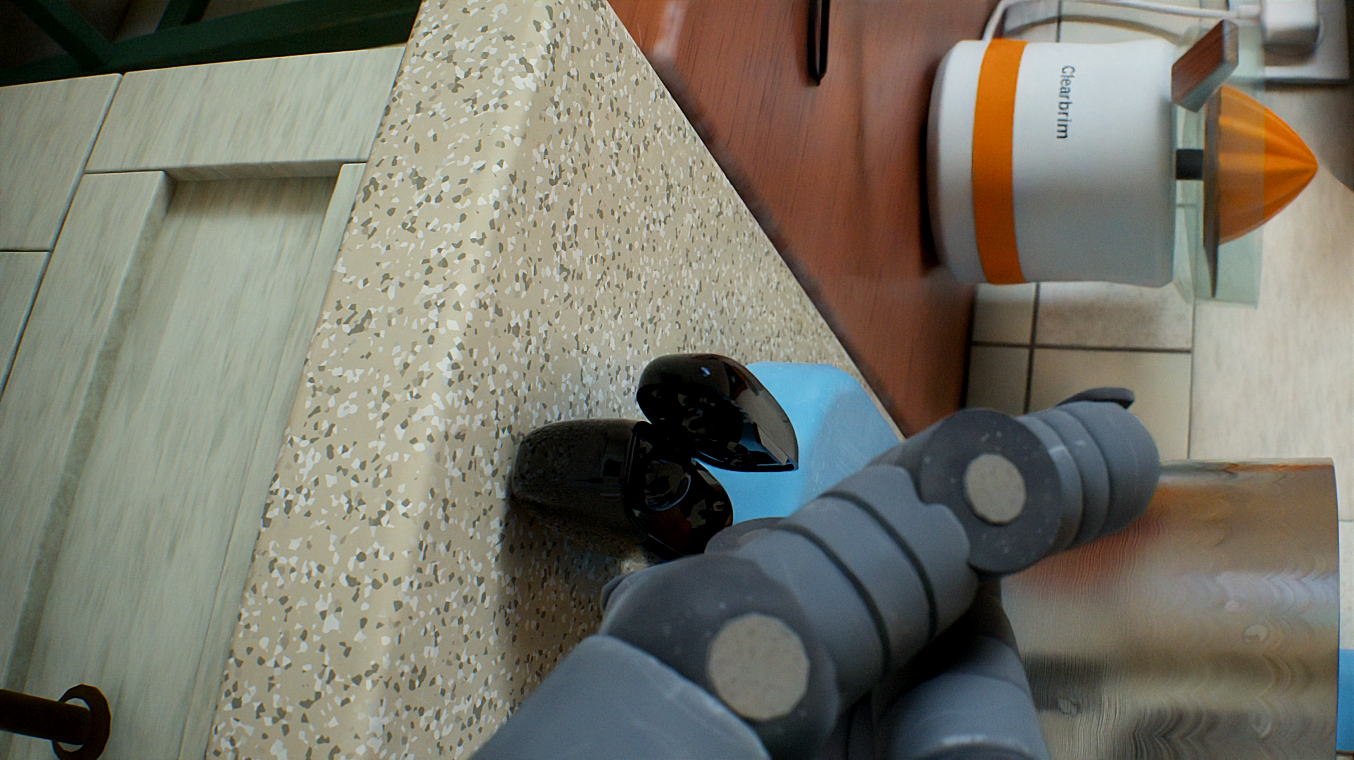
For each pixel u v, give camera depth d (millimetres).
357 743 221
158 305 337
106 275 337
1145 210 614
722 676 137
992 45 659
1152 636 311
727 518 315
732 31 392
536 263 282
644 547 280
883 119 573
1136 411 746
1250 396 742
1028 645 327
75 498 317
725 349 396
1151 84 614
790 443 302
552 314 290
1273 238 779
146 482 313
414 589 238
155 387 326
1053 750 308
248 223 341
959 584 160
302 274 328
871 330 564
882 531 157
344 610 231
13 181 366
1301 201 784
